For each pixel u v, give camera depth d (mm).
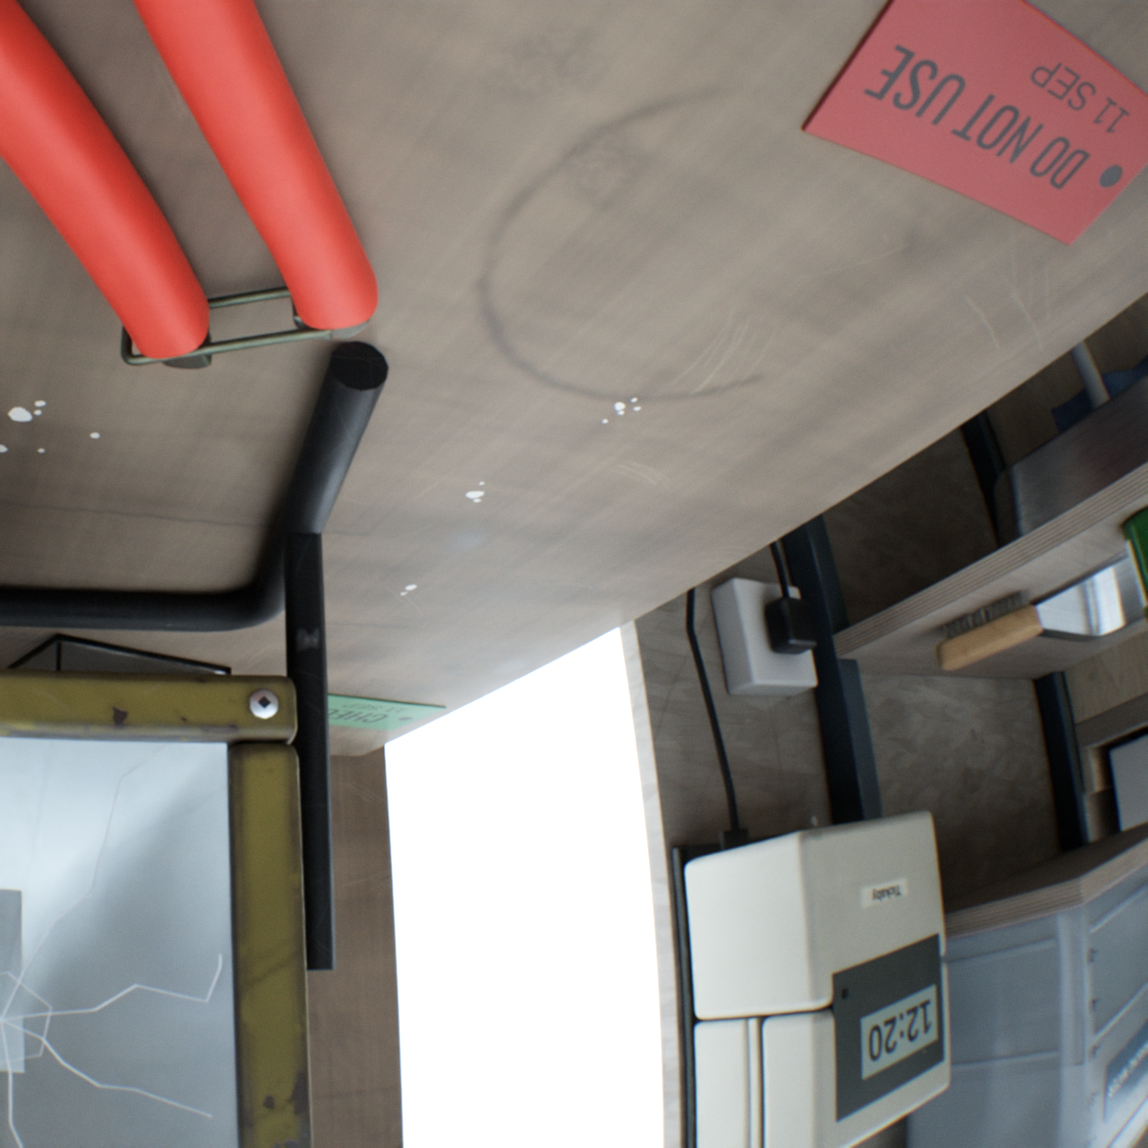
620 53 124
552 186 151
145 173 148
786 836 478
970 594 547
